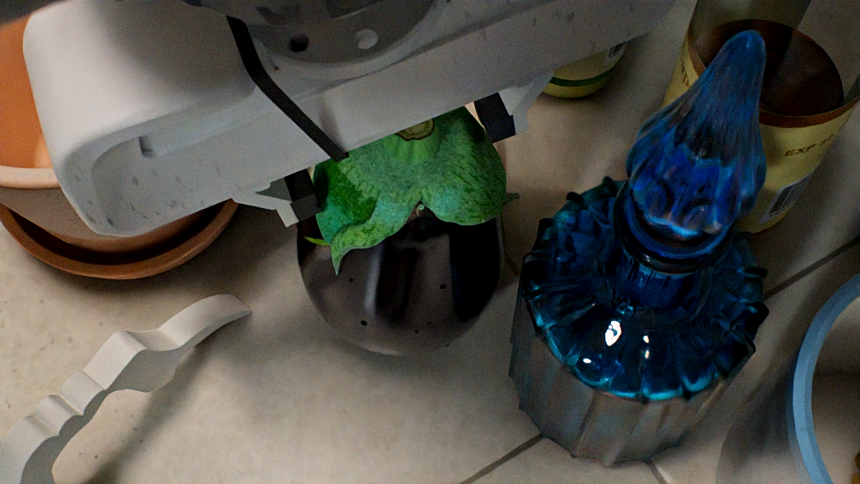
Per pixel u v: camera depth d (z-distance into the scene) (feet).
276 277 1.844
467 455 1.737
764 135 1.477
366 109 1.223
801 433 1.294
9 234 1.872
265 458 1.735
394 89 1.211
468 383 1.779
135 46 1.082
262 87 1.068
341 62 1.079
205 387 1.776
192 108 1.066
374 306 1.530
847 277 1.845
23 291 1.835
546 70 1.284
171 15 1.091
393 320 1.551
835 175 1.913
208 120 1.159
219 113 1.156
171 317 1.819
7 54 1.740
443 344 1.661
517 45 1.223
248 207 1.890
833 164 1.921
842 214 1.886
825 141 1.524
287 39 1.097
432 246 1.430
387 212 1.381
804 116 1.430
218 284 1.840
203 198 1.253
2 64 1.738
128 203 1.210
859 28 2.020
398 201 1.379
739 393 1.773
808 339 1.336
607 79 1.950
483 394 1.772
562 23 1.218
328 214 1.444
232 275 1.845
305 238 1.481
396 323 1.556
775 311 1.823
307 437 1.747
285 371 1.786
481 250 1.509
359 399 1.769
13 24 1.722
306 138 1.228
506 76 1.263
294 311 1.823
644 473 1.727
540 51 1.246
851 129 1.945
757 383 1.779
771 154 1.517
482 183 1.417
